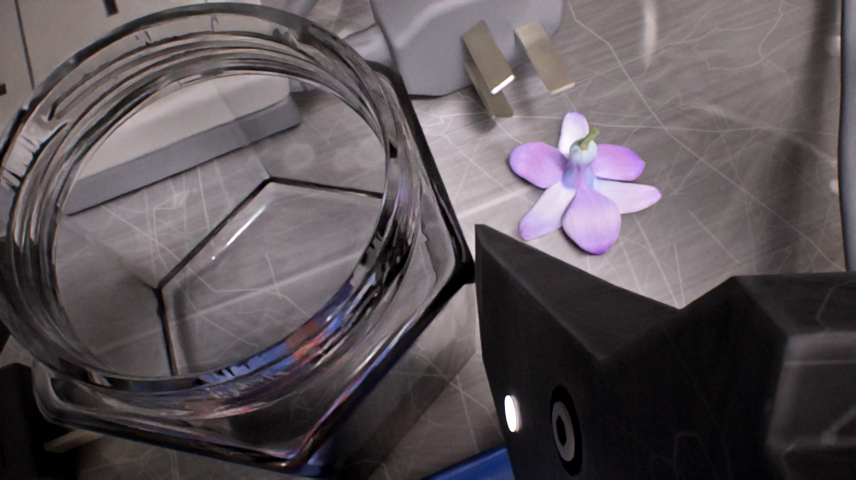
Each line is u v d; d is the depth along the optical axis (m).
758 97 0.182
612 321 0.063
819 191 0.171
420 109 0.186
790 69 0.185
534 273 0.080
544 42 0.169
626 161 0.171
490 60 0.160
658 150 0.178
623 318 0.064
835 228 0.167
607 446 0.054
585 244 0.163
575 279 0.077
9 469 0.142
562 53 0.191
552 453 0.070
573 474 0.063
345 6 0.201
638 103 0.184
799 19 0.191
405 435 0.155
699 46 0.189
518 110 0.185
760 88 0.183
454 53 0.171
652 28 0.192
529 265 0.084
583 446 0.060
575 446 0.062
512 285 0.080
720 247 0.167
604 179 0.175
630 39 0.191
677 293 0.163
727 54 0.188
